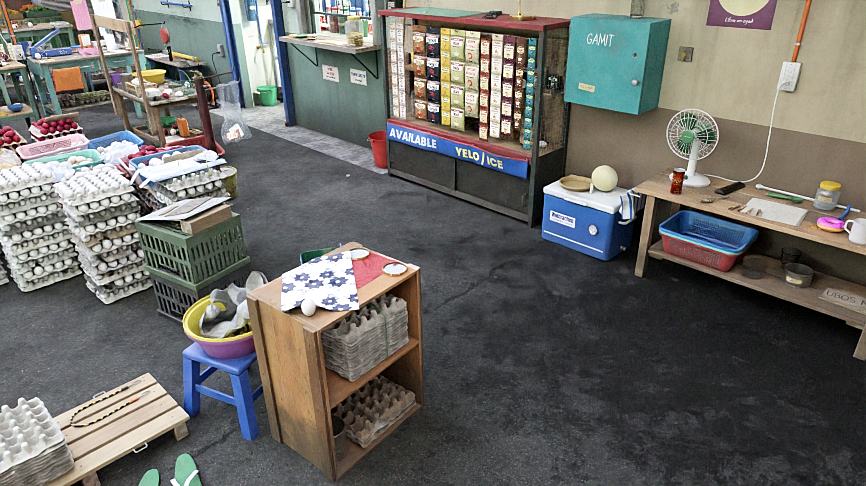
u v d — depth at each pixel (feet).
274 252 11.393
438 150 13.360
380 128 16.444
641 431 7.094
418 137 13.666
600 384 7.858
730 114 9.755
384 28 13.431
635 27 9.645
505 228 12.199
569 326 9.054
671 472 6.541
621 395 7.661
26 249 9.971
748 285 9.083
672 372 8.054
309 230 12.253
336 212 13.060
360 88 16.490
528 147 11.719
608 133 11.466
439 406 7.529
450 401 7.608
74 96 18.411
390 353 6.747
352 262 6.779
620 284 10.140
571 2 11.112
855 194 8.865
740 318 9.178
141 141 13.245
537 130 11.274
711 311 9.362
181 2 22.538
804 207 8.939
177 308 9.117
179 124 16.194
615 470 6.577
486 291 10.001
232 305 7.471
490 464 6.679
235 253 9.051
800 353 8.382
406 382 7.524
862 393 7.628
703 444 6.897
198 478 6.504
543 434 7.074
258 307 6.156
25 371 8.279
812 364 8.162
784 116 9.198
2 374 8.228
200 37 22.375
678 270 10.541
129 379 8.092
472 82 12.109
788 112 9.140
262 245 11.668
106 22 15.283
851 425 7.131
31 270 10.201
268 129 19.078
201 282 8.587
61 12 29.359
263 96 21.616
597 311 9.410
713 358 8.311
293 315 5.828
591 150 11.862
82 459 6.487
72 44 23.414
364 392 7.444
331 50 16.860
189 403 7.336
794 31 8.733
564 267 10.699
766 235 9.984
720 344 8.596
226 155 16.761
